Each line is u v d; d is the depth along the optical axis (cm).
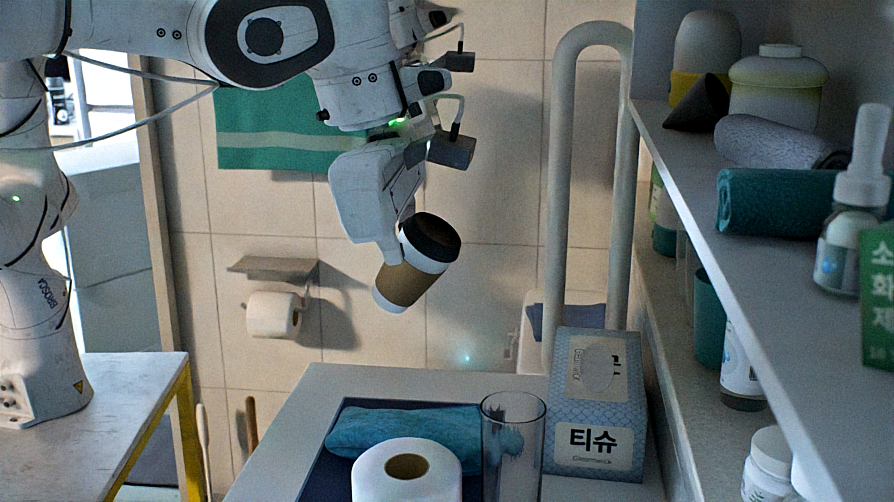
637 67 100.2
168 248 193.7
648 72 100.3
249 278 194.2
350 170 75.5
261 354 200.7
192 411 164.1
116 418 137.7
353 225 76.2
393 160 83.1
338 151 173.9
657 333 96.7
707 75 81.3
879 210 45.9
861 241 32.5
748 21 97.0
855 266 39.3
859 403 30.7
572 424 94.5
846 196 39.0
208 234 192.4
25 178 131.7
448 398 114.5
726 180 48.5
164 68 181.2
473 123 176.5
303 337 197.8
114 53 331.4
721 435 75.4
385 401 113.1
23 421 135.0
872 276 32.4
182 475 210.0
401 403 112.6
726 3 96.7
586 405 95.0
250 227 190.6
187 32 80.4
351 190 75.4
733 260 45.7
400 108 79.5
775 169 48.1
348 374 121.3
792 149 56.4
